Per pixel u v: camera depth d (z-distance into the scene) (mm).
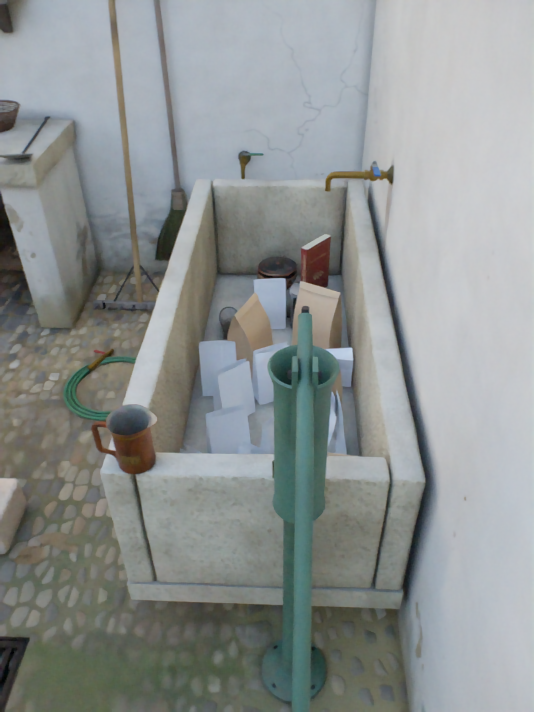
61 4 2493
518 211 853
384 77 2156
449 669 1175
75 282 2872
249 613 1752
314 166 2861
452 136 1220
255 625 1724
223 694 1581
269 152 2829
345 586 1541
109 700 1574
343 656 1652
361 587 1541
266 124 2752
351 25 2491
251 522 1392
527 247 818
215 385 1955
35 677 1622
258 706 1557
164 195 2983
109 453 1318
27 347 2753
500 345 917
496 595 919
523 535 817
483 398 994
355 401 2046
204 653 1665
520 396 835
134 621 1739
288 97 2676
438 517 1277
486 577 966
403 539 1410
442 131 1301
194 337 2148
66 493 2101
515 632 841
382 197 2161
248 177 2908
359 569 1489
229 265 2732
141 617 1748
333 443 1835
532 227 802
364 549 1437
